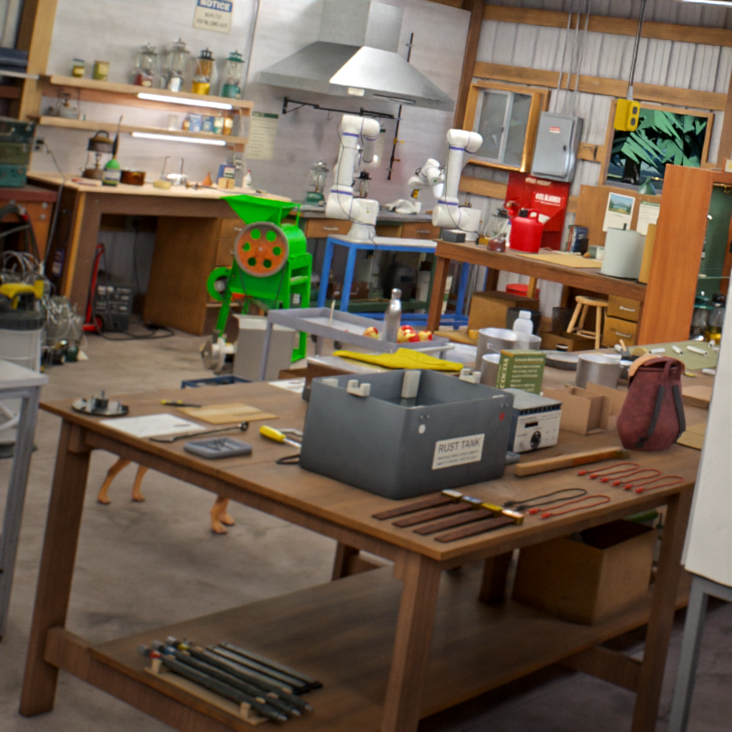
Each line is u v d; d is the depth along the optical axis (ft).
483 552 11.243
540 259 31.619
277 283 29.769
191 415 12.933
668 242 28.815
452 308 41.813
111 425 12.149
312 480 11.472
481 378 16.185
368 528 10.512
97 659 12.101
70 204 28.431
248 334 26.992
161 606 15.531
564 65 40.779
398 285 37.368
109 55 31.212
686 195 28.710
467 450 11.996
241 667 12.108
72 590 15.558
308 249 38.082
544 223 39.394
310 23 36.383
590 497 12.306
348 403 11.582
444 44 41.090
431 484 11.628
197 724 11.433
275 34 35.392
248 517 19.210
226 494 11.503
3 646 13.797
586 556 14.673
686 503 13.896
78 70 30.088
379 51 36.337
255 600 16.181
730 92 37.327
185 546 17.625
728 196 31.487
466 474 12.029
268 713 11.112
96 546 17.089
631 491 12.731
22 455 13.867
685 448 14.869
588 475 13.077
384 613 14.040
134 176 30.186
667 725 14.486
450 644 13.496
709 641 17.176
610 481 12.979
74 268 28.477
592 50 40.343
